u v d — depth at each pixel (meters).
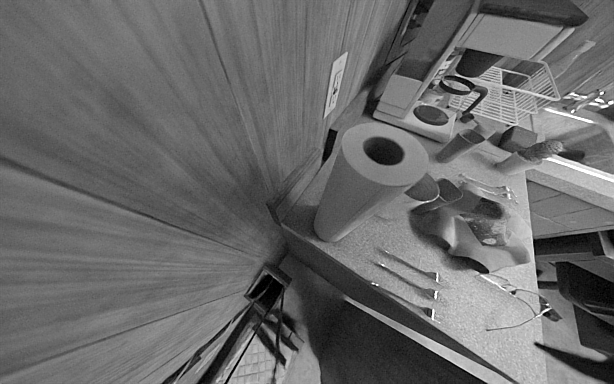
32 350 0.110
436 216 0.392
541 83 0.580
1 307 0.087
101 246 0.115
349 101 0.505
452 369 0.325
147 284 0.171
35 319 0.103
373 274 0.342
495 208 0.335
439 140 0.541
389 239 0.381
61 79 0.069
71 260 0.104
